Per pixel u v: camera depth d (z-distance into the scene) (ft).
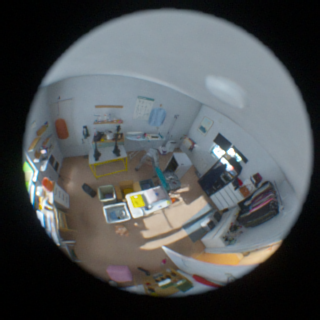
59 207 1.730
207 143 10.183
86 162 6.262
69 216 2.079
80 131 4.994
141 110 7.170
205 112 9.776
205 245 4.024
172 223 5.497
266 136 1.591
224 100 1.113
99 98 4.396
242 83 0.556
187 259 1.486
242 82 0.536
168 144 11.648
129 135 7.582
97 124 5.509
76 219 2.374
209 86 1.073
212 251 3.018
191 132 12.190
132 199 3.954
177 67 1.131
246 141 6.157
